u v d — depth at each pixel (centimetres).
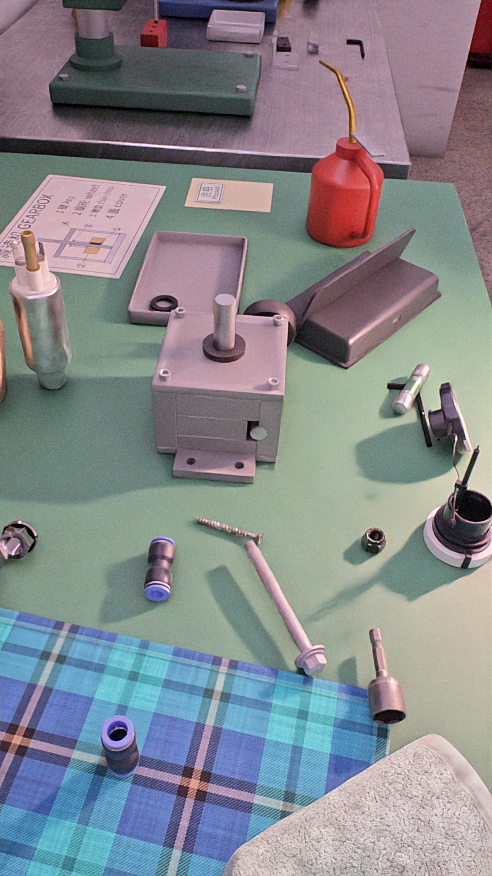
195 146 95.0
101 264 73.0
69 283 70.4
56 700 39.8
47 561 46.8
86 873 33.8
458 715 40.3
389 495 51.9
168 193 85.0
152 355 62.7
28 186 85.1
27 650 41.9
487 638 43.8
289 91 111.3
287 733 38.9
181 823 35.5
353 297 65.8
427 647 43.2
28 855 34.3
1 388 56.7
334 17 142.7
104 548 47.7
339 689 40.9
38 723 38.9
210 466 52.3
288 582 46.3
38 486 51.4
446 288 72.1
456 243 78.7
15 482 51.6
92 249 75.0
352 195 72.7
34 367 56.1
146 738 38.5
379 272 69.0
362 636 43.6
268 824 35.6
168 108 103.1
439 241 78.9
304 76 116.5
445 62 267.8
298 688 40.8
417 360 63.4
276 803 36.3
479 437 56.6
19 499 50.5
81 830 35.1
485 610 45.2
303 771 37.5
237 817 35.8
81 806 35.9
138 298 68.1
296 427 56.7
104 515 49.7
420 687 41.4
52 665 41.3
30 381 59.6
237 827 35.5
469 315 68.8
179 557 47.4
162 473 52.7
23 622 43.2
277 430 51.4
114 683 40.7
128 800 36.2
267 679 41.2
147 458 53.8
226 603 45.0
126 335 64.6
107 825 35.3
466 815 33.8
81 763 37.4
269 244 77.1
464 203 265.1
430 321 67.8
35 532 46.5
